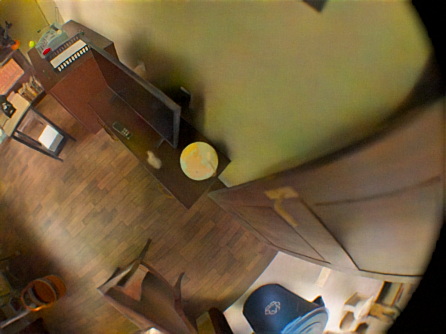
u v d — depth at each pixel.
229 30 0.398
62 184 1.428
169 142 0.971
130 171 1.486
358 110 0.232
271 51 0.352
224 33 0.420
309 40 0.243
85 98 1.168
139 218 1.351
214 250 1.259
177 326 0.351
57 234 1.259
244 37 0.382
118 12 0.680
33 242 1.199
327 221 0.339
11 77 1.192
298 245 0.644
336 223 0.298
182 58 0.667
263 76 0.437
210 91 0.705
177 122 0.671
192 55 0.607
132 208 1.378
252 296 1.027
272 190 0.484
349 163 0.185
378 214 0.147
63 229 1.282
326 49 0.222
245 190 0.672
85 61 0.914
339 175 0.220
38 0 0.941
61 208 1.349
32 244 1.189
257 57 0.403
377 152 0.121
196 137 1.058
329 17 0.161
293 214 0.479
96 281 1.130
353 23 0.121
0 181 1.393
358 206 0.201
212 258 1.234
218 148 1.069
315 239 0.453
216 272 1.188
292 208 0.458
